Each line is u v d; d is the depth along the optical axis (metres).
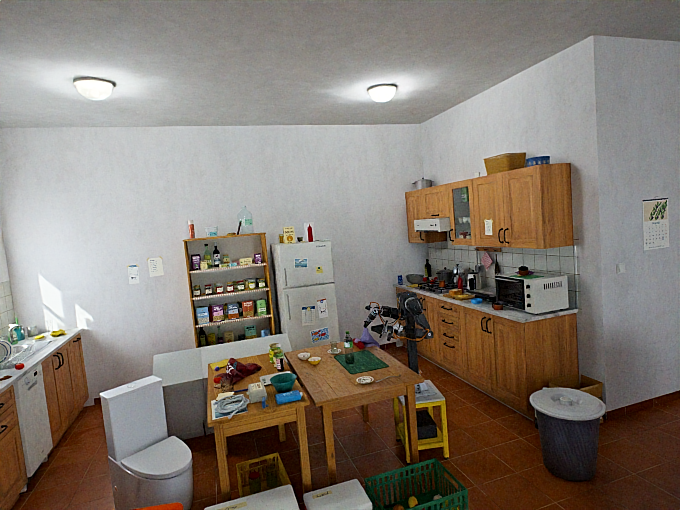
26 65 2.831
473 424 3.496
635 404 3.462
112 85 3.280
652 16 2.899
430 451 3.153
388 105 4.617
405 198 5.683
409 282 5.480
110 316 4.622
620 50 3.228
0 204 4.253
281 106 4.306
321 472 3.004
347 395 2.548
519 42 3.158
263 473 3.053
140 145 4.630
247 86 3.618
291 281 4.509
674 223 3.513
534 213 3.462
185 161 4.785
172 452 2.627
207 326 4.932
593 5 2.661
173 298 4.819
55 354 3.784
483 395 4.026
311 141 5.236
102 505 2.841
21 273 4.340
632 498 2.481
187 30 2.536
